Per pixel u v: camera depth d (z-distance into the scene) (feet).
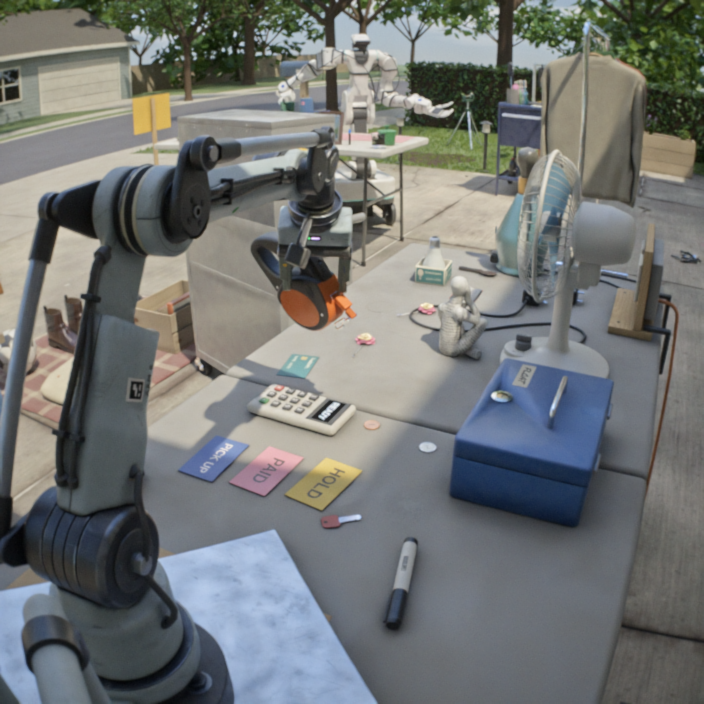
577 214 3.255
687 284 12.198
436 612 2.097
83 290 11.994
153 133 15.917
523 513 2.547
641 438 3.036
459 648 1.940
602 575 2.202
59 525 1.266
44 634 0.606
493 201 18.452
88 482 1.283
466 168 23.271
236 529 2.506
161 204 1.357
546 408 2.751
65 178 24.709
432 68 35.130
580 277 3.407
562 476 2.392
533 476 2.455
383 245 14.253
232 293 7.527
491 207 17.737
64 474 1.288
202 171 1.382
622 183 8.679
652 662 4.226
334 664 1.827
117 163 27.294
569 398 2.824
